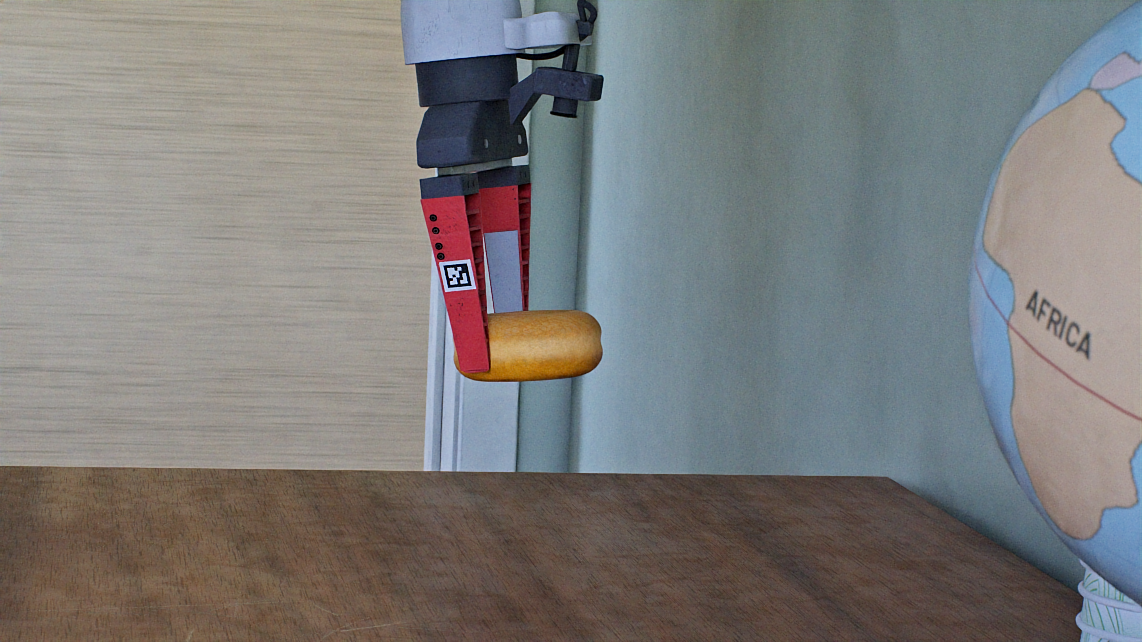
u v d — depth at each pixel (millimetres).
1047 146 888
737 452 2375
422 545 1548
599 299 3021
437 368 3247
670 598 1437
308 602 1389
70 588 1398
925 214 1862
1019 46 1682
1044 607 1456
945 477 1806
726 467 2414
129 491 1674
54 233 4431
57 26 4392
